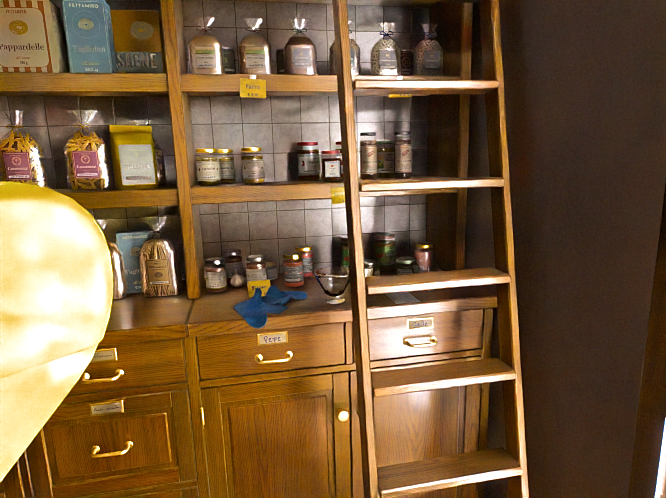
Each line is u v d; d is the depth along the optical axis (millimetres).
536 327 1268
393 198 1735
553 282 1185
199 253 1507
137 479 1270
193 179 1473
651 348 908
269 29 1534
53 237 336
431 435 1437
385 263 1665
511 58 1299
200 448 1289
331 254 1729
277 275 1630
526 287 1301
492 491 1568
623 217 954
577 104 1061
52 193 343
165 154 1546
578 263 1092
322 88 1358
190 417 1269
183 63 1405
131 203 1315
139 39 1400
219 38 1510
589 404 1087
